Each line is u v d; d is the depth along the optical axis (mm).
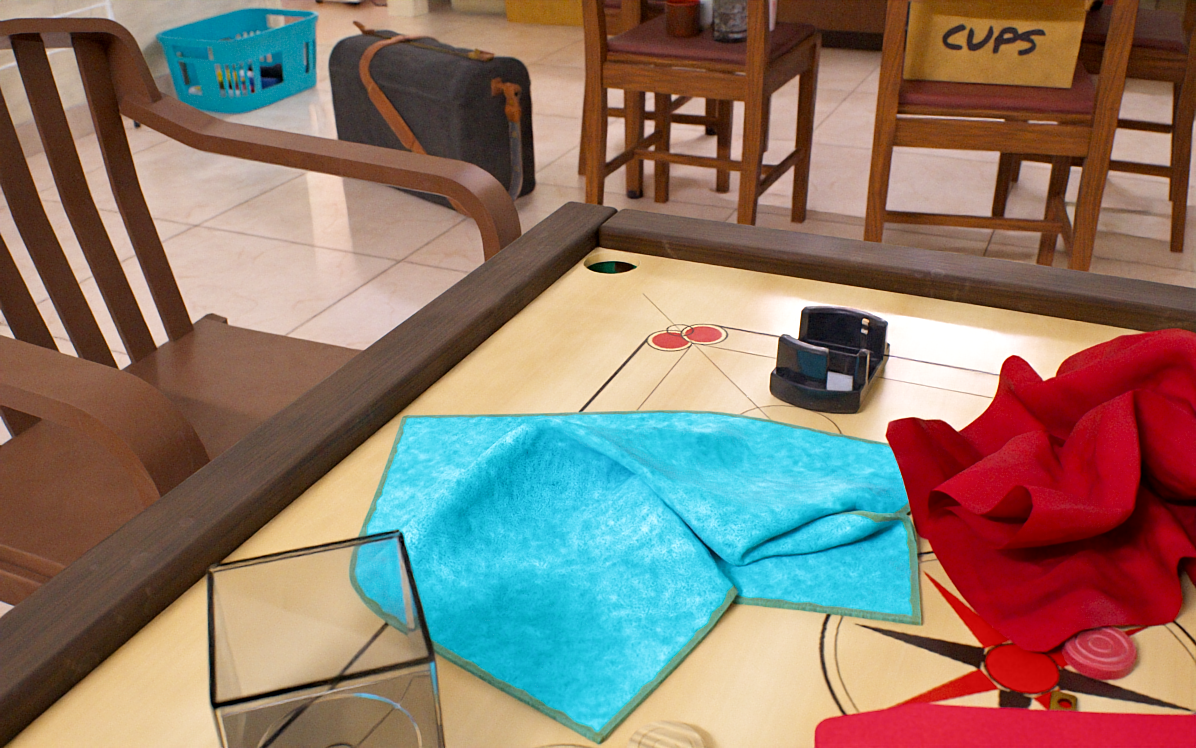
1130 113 3556
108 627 507
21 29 1138
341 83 3053
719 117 2902
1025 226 2231
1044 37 2001
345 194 3054
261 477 602
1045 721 436
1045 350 747
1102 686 477
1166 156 3175
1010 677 484
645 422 673
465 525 567
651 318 805
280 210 2956
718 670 493
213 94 3771
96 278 1247
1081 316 781
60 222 2923
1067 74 2020
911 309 806
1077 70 2156
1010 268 819
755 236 886
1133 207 2823
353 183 3133
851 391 671
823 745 434
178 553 546
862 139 3367
